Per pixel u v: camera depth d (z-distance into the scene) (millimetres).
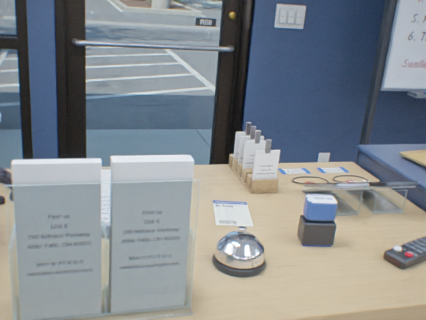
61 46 2469
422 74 2479
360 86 2956
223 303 737
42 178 602
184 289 709
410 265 868
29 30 2394
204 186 1132
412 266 878
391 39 2365
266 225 979
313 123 2960
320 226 900
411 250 892
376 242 949
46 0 2368
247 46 2712
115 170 623
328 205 889
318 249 907
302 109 2910
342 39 2825
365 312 749
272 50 2741
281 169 1269
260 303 744
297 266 848
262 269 819
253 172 1103
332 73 2881
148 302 701
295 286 792
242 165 1181
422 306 776
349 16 2789
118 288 681
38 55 2442
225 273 807
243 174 1158
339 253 900
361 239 956
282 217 1017
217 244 827
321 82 2882
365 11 2803
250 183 1119
